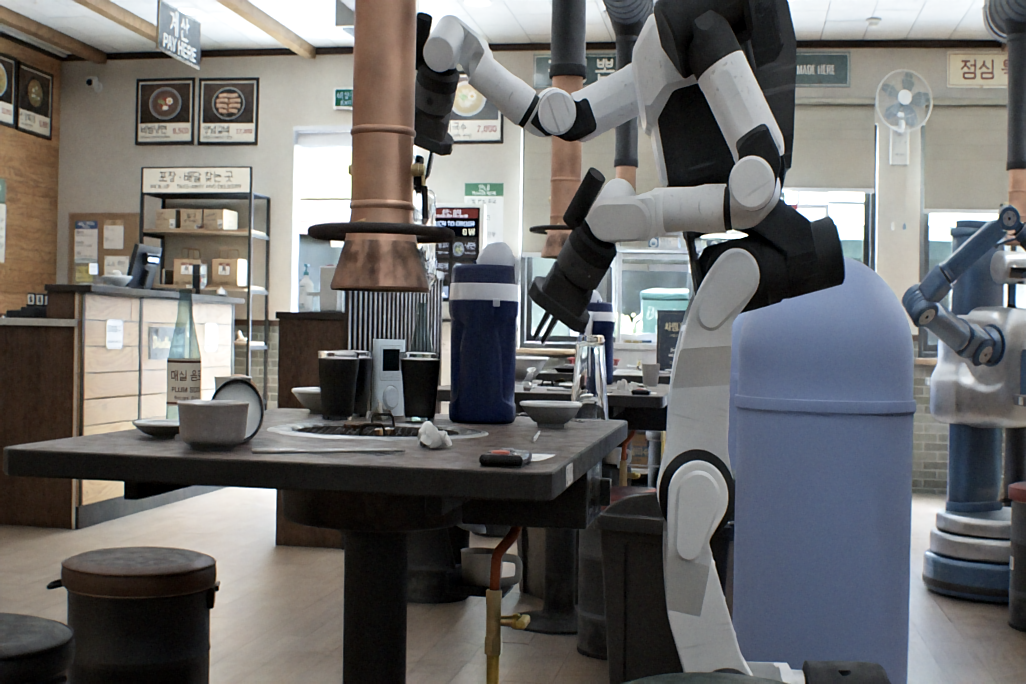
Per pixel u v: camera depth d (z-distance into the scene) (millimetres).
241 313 10256
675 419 2496
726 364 2474
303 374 6408
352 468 1750
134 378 7338
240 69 10265
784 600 3282
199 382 2316
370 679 2308
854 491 3239
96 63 10413
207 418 1873
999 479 5713
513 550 6458
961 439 5613
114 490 7115
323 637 4495
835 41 9446
